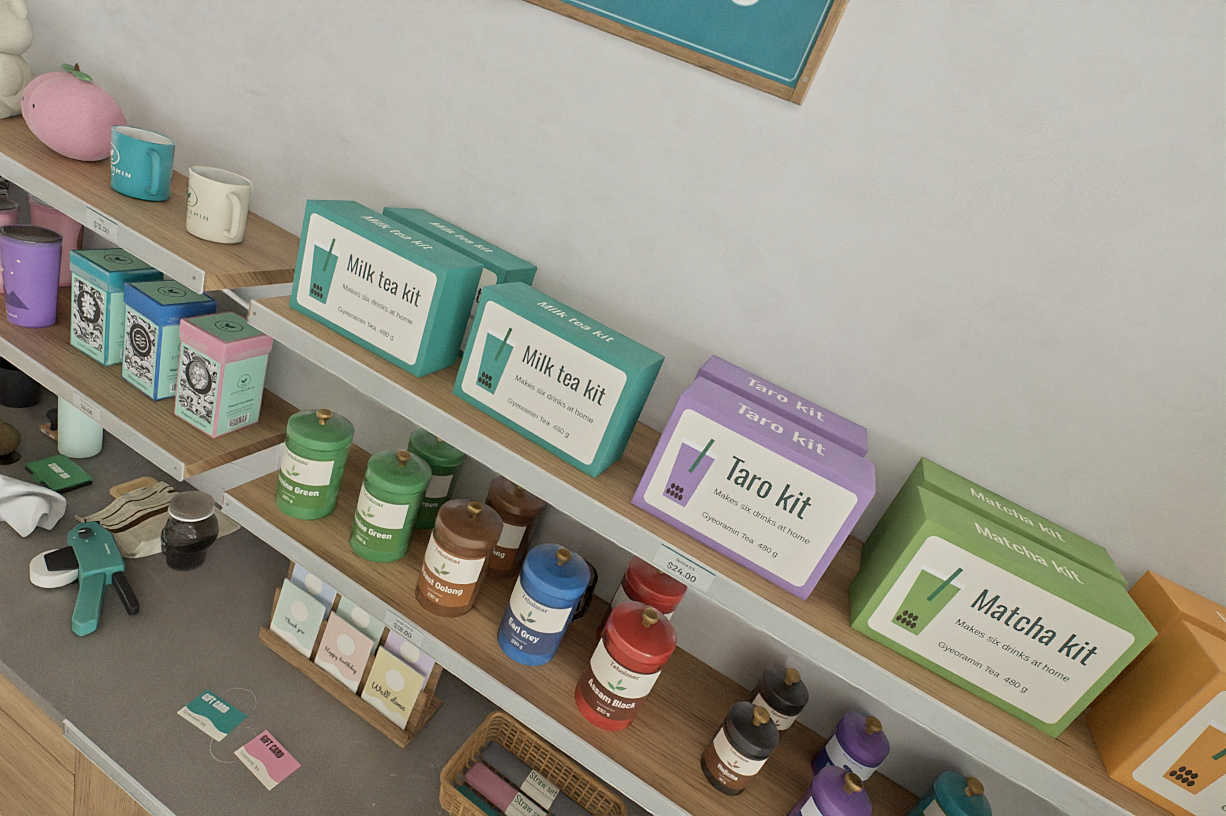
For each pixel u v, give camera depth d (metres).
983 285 0.738
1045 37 0.660
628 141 0.852
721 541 0.706
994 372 0.756
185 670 1.052
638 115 0.838
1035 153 0.688
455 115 0.939
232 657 1.101
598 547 1.040
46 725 1.020
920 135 0.724
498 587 0.997
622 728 0.844
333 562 0.920
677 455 0.697
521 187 0.928
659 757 0.831
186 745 0.954
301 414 0.952
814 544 0.667
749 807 0.815
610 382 0.713
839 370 0.824
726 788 0.813
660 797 0.780
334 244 0.804
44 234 1.133
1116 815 0.580
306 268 0.831
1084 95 0.660
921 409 0.798
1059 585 0.594
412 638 0.881
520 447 0.756
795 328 0.831
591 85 0.852
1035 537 0.687
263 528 0.945
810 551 0.670
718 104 0.797
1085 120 0.665
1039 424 0.752
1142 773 0.601
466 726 1.147
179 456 0.994
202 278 0.858
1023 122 0.685
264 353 1.072
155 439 1.008
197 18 1.076
